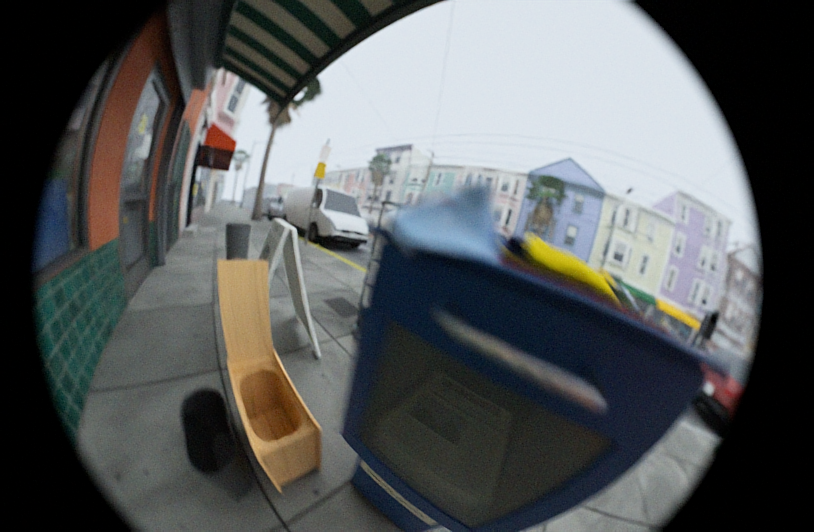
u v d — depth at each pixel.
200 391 0.413
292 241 0.870
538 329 0.132
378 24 0.592
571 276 0.159
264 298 0.609
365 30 0.669
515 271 0.132
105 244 0.391
